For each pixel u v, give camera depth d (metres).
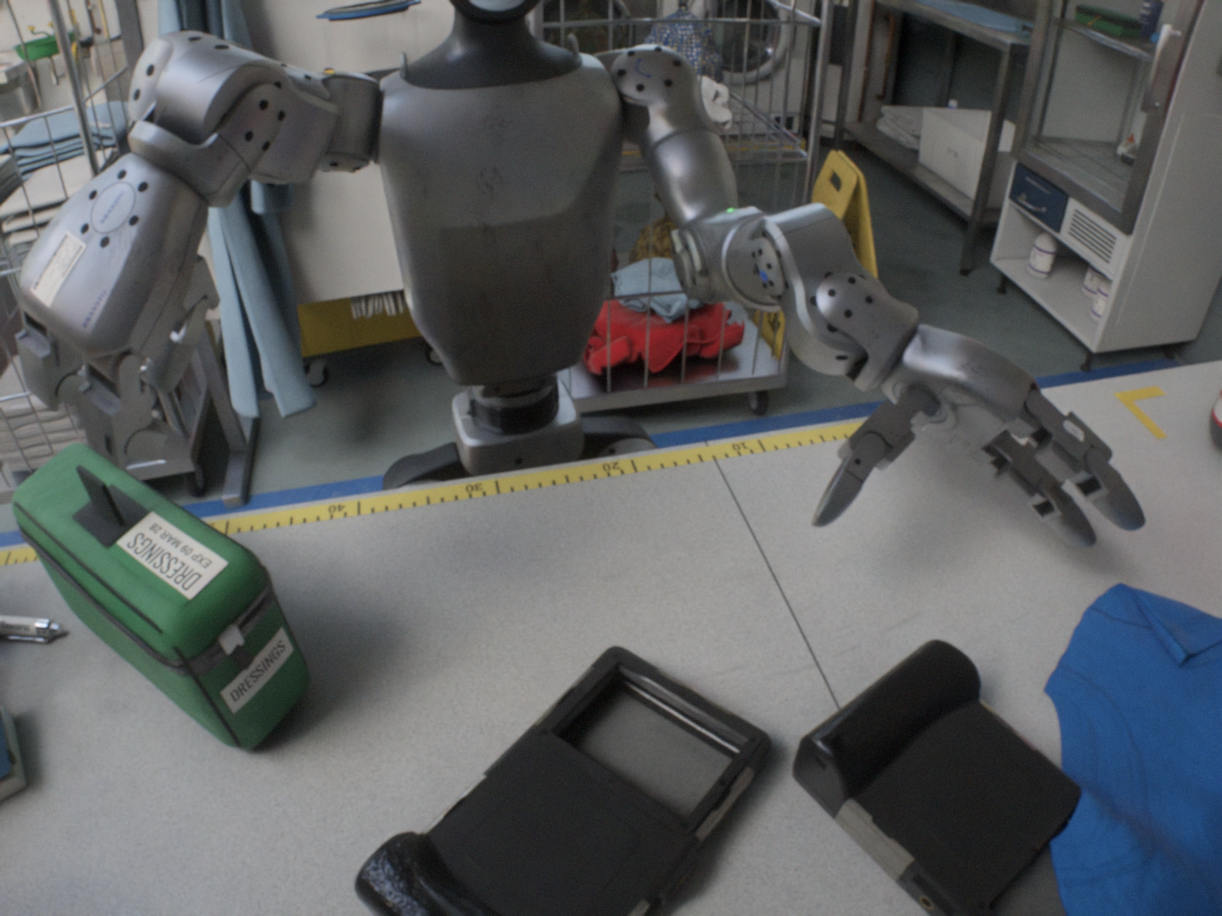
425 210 0.624
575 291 0.719
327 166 0.594
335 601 0.488
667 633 0.474
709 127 0.633
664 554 0.523
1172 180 1.841
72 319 0.278
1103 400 0.659
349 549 0.523
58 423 1.611
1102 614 0.468
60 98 3.114
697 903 0.345
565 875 0.333
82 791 0.366
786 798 0.388
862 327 0.432
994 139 2.415
